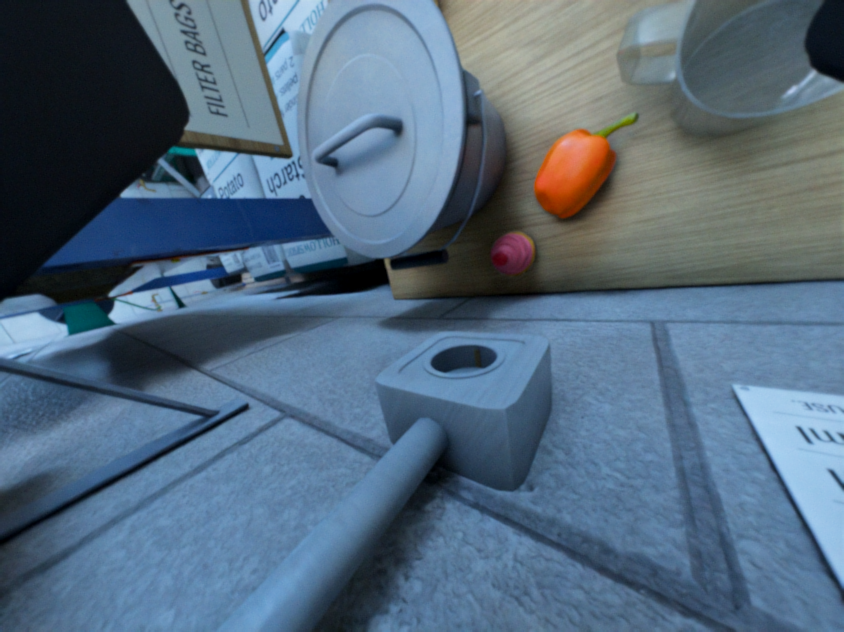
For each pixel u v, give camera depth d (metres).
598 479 0.118
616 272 0.352
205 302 2.294
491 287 0.463
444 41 0.201
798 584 0.077
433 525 0.113
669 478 0.112
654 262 0.326
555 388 0.186
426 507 0.122
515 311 0.366
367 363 0.296
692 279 0.312
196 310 1.601
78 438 0.262
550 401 0.162
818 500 0.091
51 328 2.338
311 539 0.086
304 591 0.075
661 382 0.170
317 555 0.081
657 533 0.095
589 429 0.146
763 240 0.271
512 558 0.097
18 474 0.220
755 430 0.125
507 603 0.085
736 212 0.275
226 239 0.409
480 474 0.125
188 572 0.115
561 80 0.315
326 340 0.417
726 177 0.270
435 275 0.523
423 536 0.110
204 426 0.222
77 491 0.172
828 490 0.093
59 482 0.198
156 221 0.347
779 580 0.078
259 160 0.863
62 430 0.289
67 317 1.641
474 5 0.337
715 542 0.089
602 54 0.289
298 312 0.740
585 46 0.294
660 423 0.140
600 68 0.294
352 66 0.253
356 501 0.096
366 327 0.443
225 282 3.070
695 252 0.303
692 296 0.292
